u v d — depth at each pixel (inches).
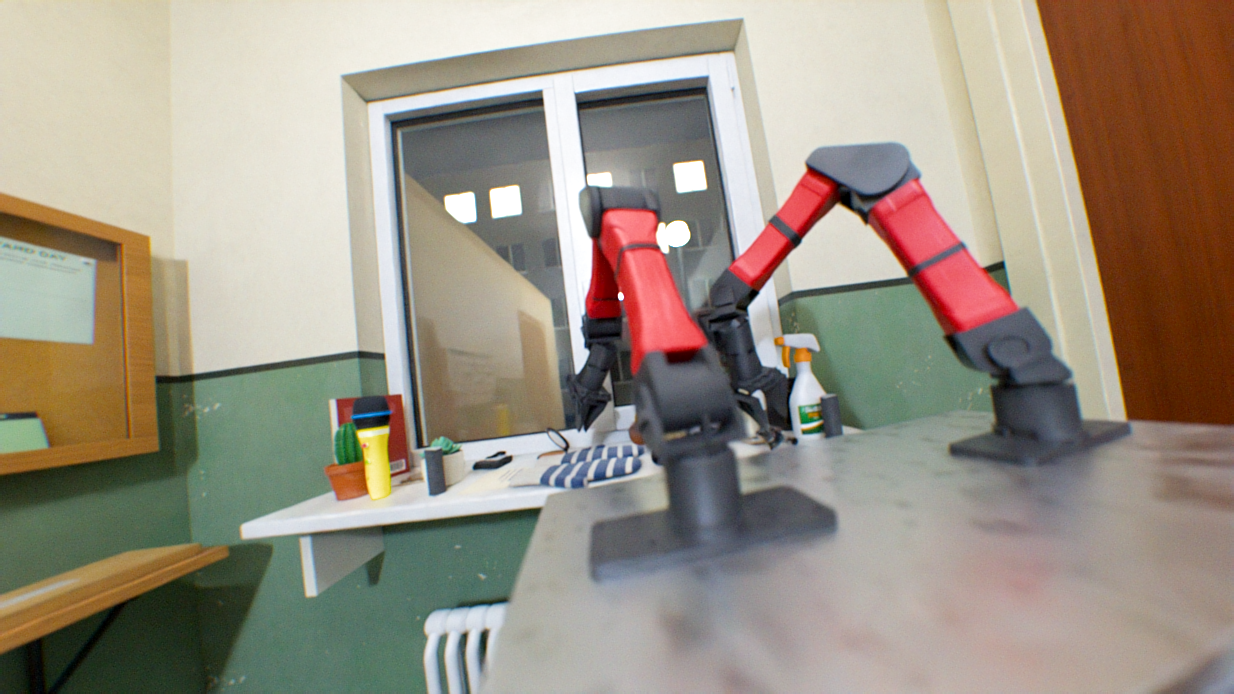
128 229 27.72
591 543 8.97
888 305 29.92
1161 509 7.03
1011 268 27.12
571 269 33.60
